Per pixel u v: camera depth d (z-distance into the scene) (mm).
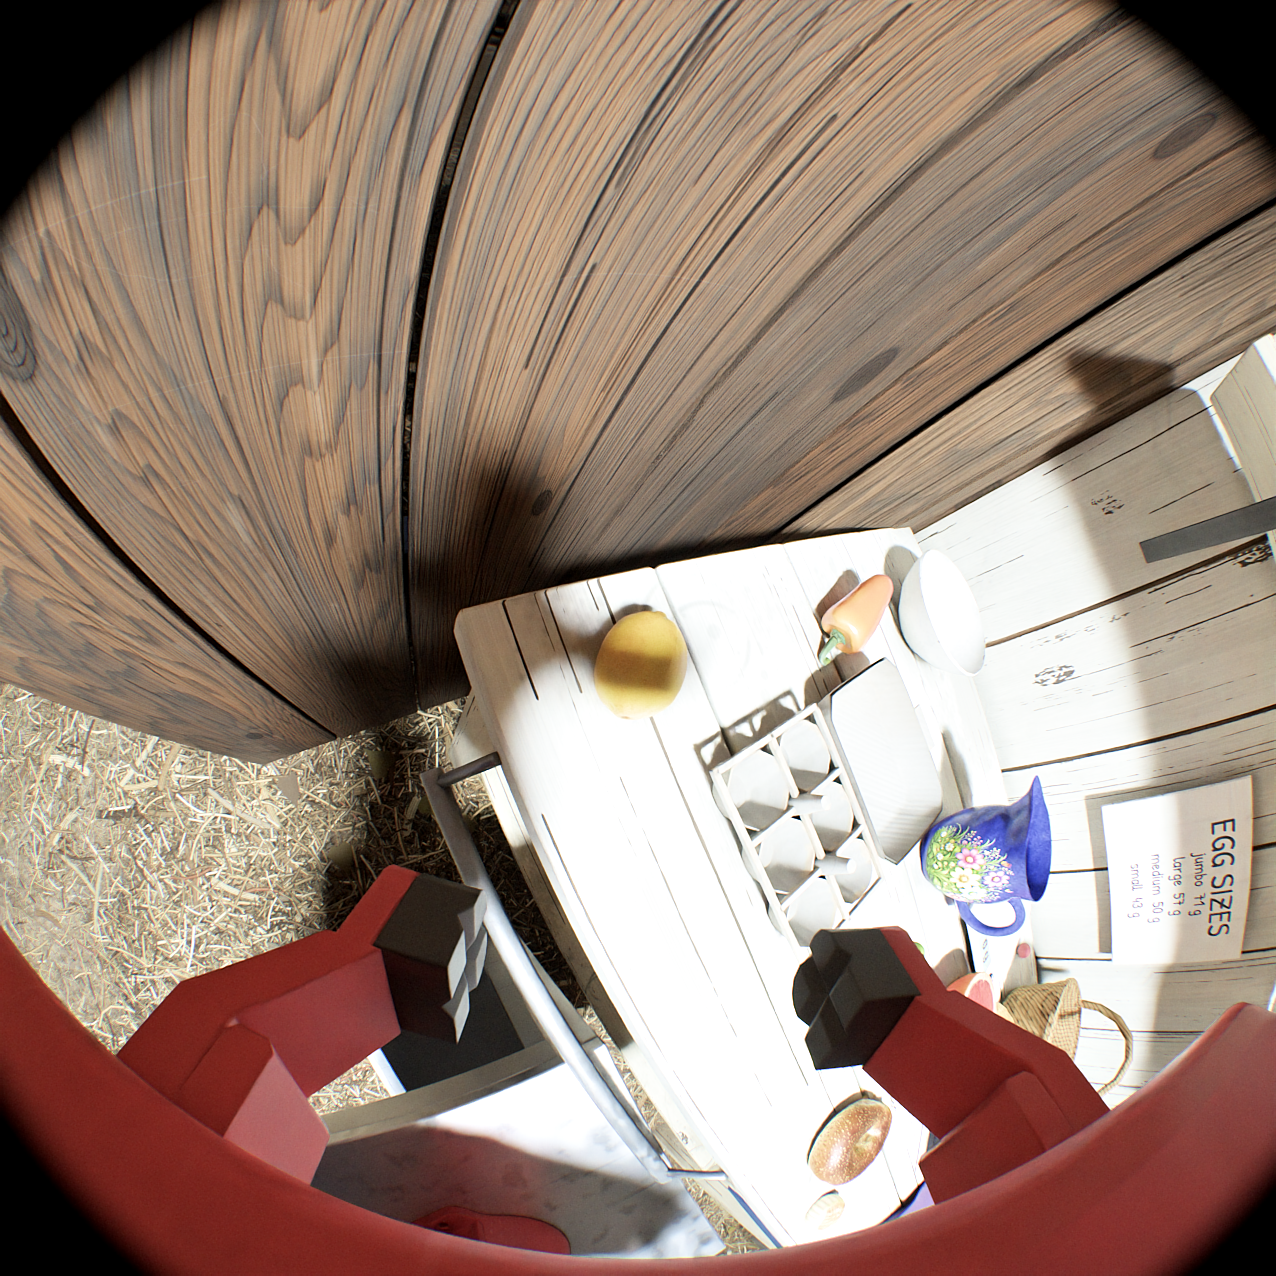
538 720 259
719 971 267
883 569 495
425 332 159
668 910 264
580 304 178
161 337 73
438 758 970
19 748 356
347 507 241
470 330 166
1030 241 166
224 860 650
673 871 273
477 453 260
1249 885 221
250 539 209
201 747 462
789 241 168
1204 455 237
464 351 177
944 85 67
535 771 251
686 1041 241
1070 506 400
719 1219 838
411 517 294
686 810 290
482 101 67
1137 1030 350
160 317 67
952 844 358
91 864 437
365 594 359
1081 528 397
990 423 388
